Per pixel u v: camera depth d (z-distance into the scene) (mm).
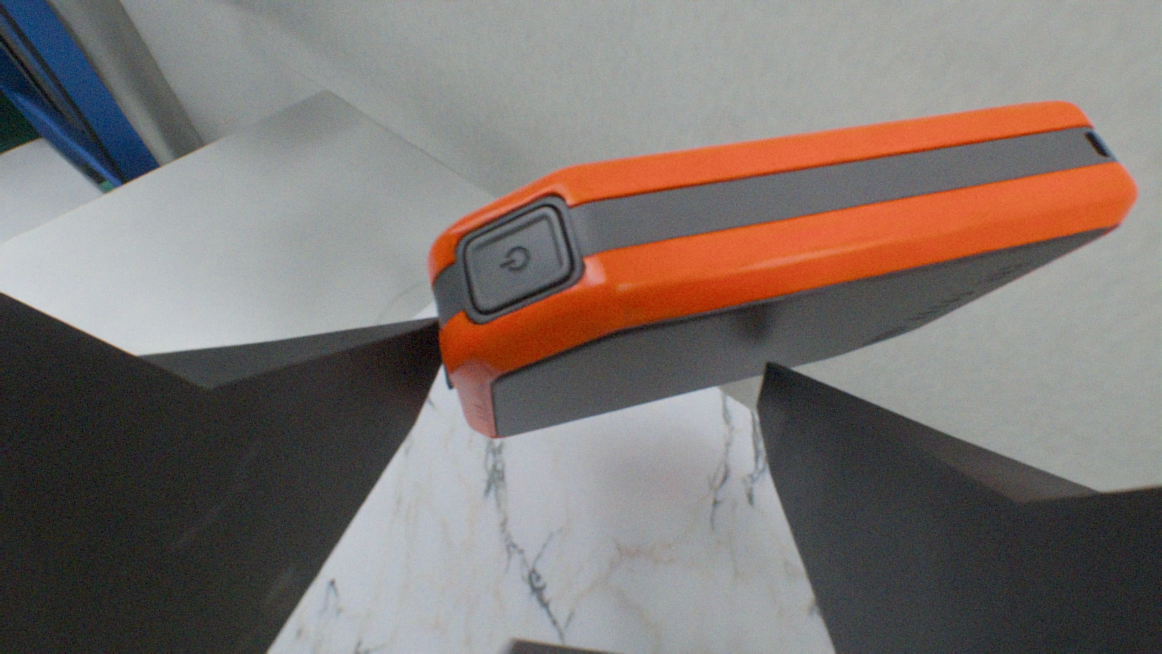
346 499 78
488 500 167
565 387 91
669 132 265
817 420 82
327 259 217
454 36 317
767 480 179
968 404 257
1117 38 150
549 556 159
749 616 155
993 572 51
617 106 275
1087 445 232
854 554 71
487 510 165
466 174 404
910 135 83
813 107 214
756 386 201
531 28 277
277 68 490
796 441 87
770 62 213
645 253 69
